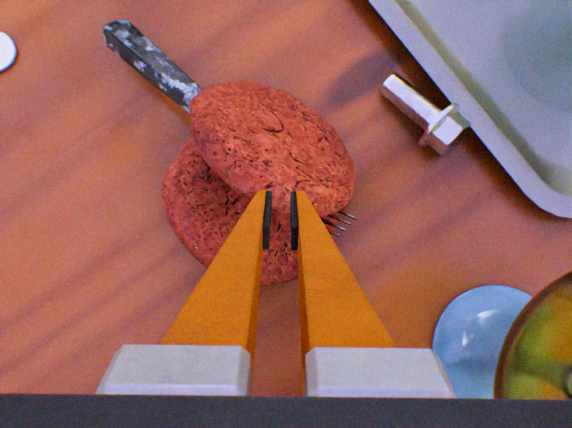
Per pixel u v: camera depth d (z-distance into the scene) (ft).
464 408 0.199
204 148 0.806
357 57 1.071
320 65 1.069
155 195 1.031
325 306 0.326
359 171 1.038
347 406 0.199
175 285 1.007
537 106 1.055
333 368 0.247
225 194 0.894
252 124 0.877
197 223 0.855
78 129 1.050
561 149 1.042
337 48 1.074
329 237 0.447
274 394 0.979
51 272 1.010
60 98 1.059
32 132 1.049
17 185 1.034
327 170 0.898
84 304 1.002
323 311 0.320
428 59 1.023
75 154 1.042
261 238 0.471
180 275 1.009
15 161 1.040
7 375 0.983
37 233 1.020
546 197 0.985
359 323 0.307
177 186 0.869
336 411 0.196
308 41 1.076
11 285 1.006
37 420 0.188
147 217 1.025
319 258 0.401
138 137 1.047
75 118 1.053
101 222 1.024
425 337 0.993
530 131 1.047
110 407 0.195
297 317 0.998
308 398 0.202
